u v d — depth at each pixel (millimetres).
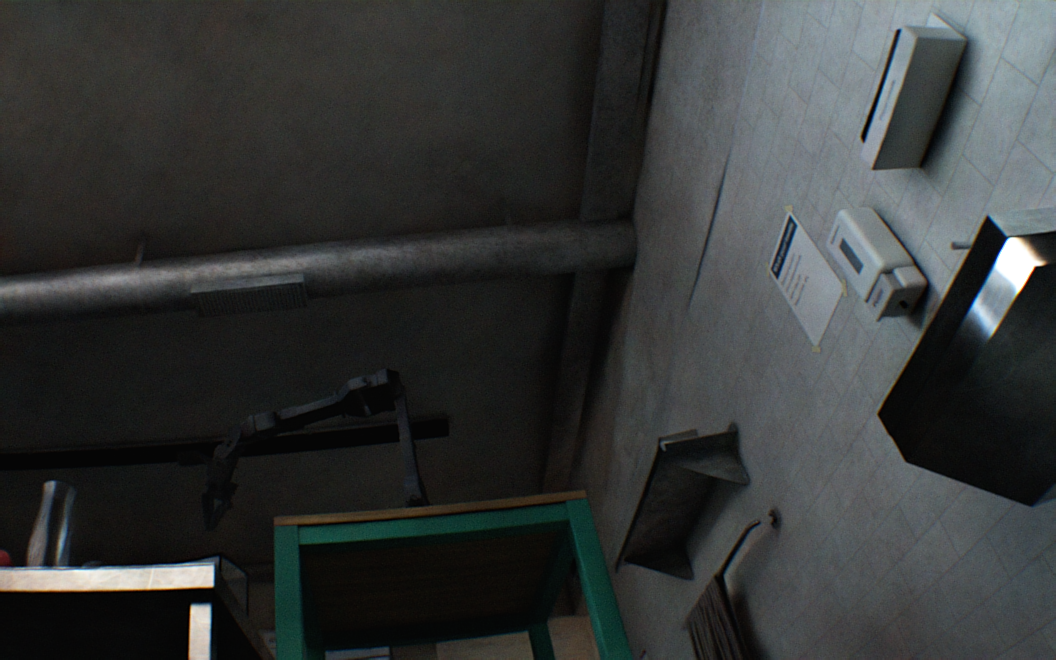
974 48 1090
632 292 3124
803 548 1820
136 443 3858
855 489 1578
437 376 3826
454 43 2620
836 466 1661
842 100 1522
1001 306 776
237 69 2549
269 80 2600
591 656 4401
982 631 1120
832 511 1678
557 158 3027
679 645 2777
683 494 2420
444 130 2859
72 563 4698
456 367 3801
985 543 1131
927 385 930
